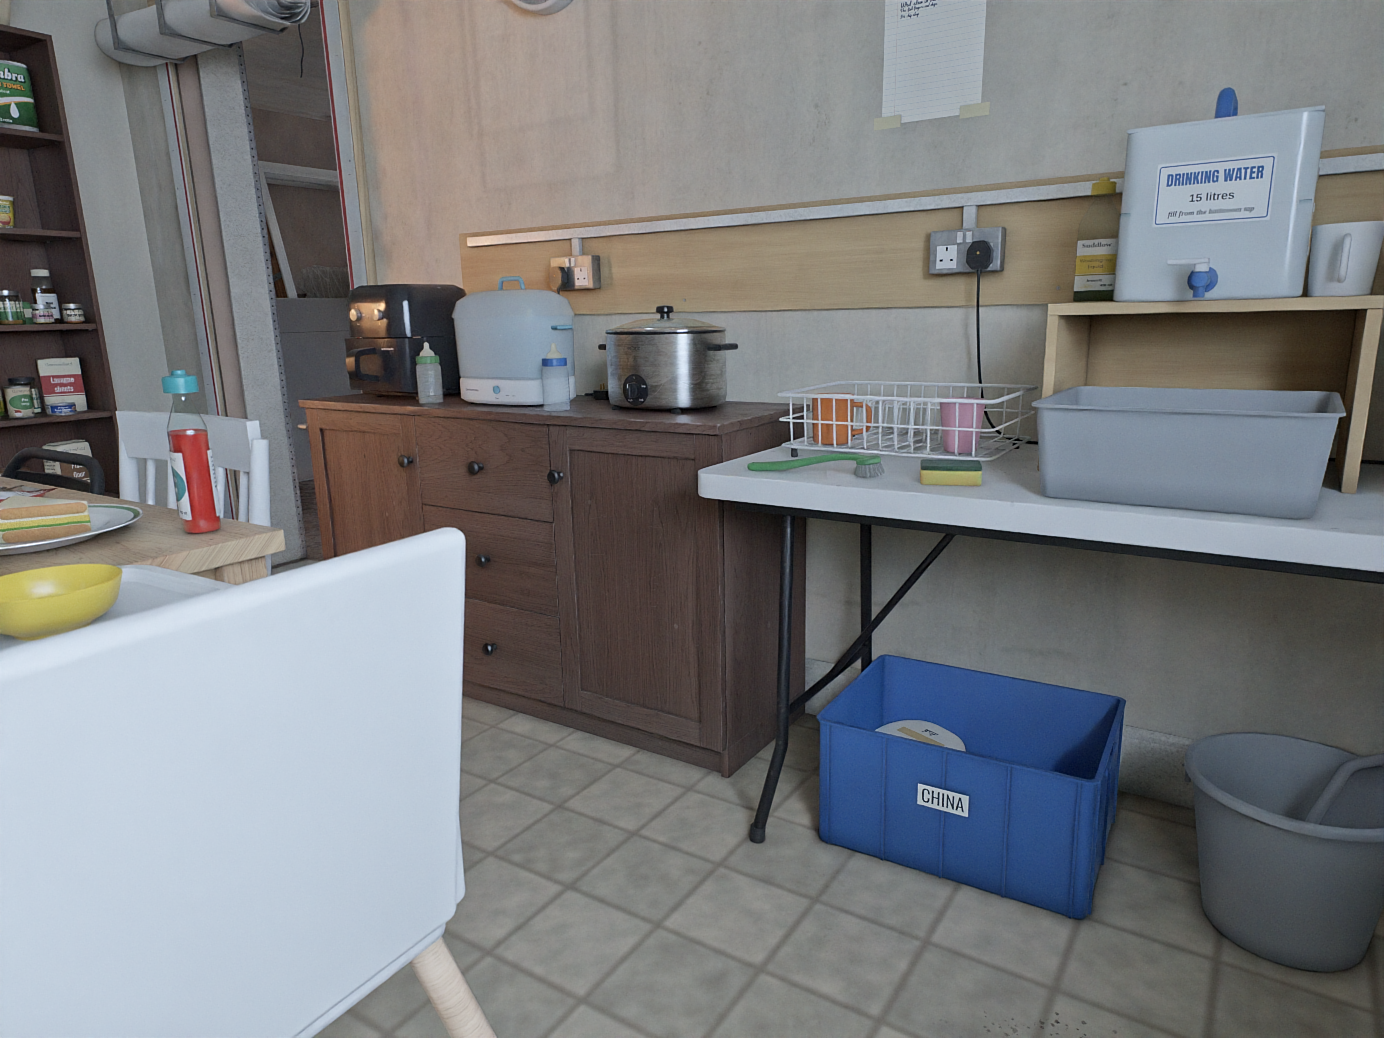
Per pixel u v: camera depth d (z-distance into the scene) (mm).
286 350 5878
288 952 581
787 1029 1316
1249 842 1396
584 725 2249
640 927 1538
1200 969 1420
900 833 1675
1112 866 1678
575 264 2412
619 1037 1309
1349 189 1533
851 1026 1319
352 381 2536
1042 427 1314
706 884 1648
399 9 2643
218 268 3511
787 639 1694
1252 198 1310
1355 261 1384
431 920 696
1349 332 1510
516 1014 1356
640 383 2017
